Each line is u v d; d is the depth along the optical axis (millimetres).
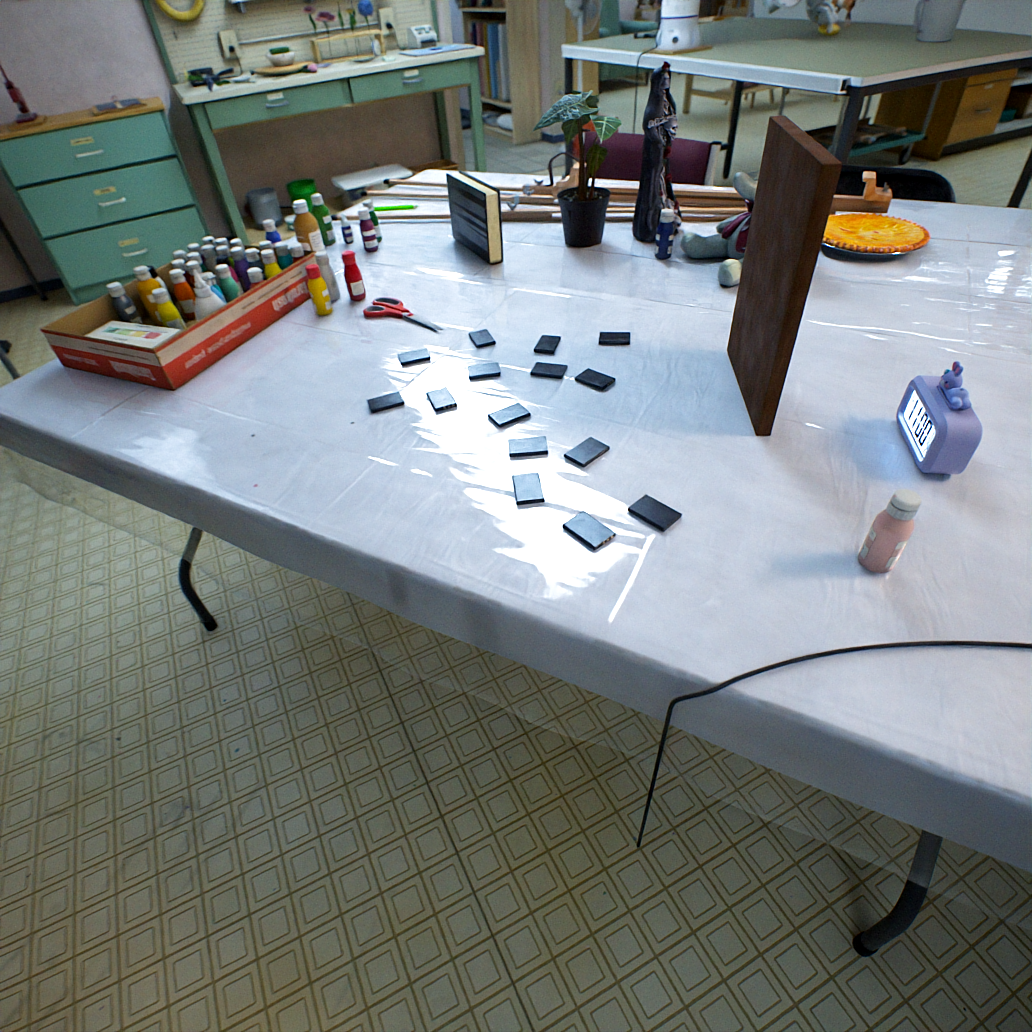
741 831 1148
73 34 3017
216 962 1057
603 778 1244
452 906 1095
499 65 5144
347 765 1308
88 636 1626
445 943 1053
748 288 876
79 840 1230
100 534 1932
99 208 3168
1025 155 4073
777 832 1141
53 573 1817
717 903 1064
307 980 1028
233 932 1089
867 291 1133
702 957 1009
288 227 3491
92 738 1400
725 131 5126
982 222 1340
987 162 4008
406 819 1215
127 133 3037
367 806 1240
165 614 1663
